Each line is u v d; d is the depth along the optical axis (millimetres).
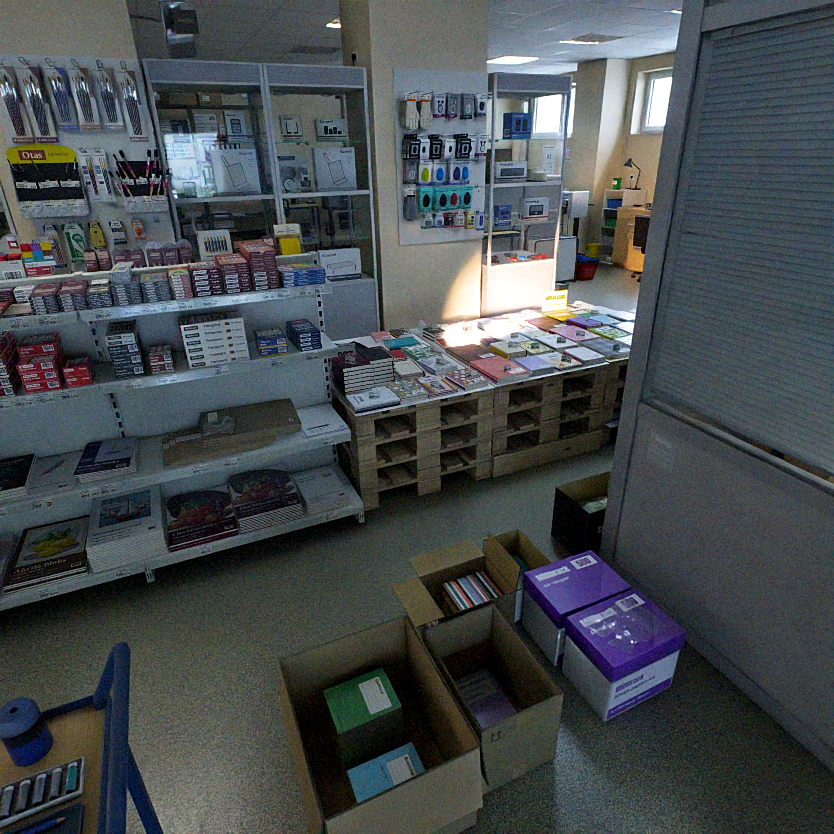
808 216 1504
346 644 1784
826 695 1685
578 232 9589
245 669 2083
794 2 1387
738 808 1618
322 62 8181
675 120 1753
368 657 1850
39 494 2217
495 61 8359
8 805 887
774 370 1671
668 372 2046
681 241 1884
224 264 2262
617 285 7718
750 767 1724
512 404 3161
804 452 1637
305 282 2420
